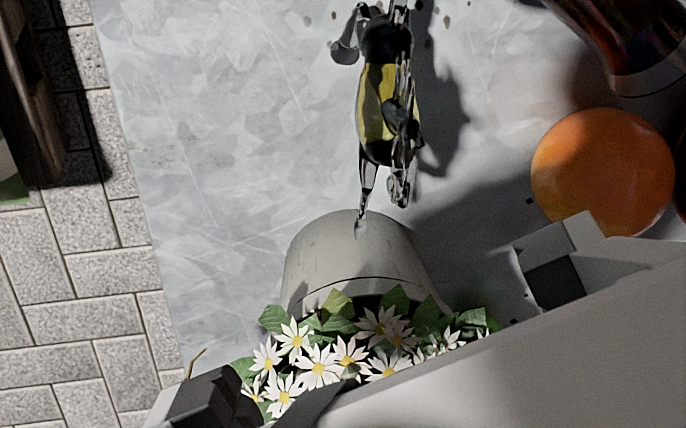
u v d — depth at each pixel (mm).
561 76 478
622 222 443
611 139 437
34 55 1328
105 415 1839
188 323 562
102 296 1654
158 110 470
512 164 510
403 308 418
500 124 493
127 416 1847
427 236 537
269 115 477
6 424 1830
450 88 477
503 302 575
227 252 531
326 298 435
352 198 515
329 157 497
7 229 1539
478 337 410
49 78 1372
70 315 1670
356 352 382
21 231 1544
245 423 166
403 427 99
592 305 103
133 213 1542
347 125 485
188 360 582
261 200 510
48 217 1538
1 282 1607
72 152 1463
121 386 1793
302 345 401
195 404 156
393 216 525
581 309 103
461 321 425
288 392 388
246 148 488
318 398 112
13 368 1738
